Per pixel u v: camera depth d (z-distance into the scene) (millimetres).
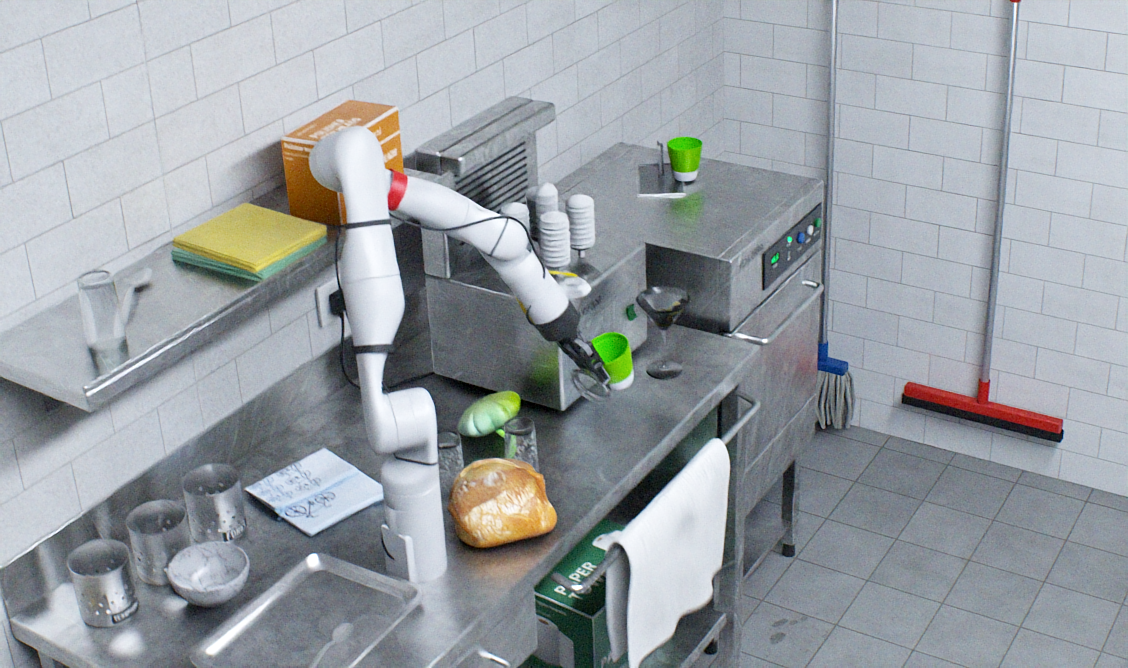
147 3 2418
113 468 2545
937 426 4281
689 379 2992
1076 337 3935
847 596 3725
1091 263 3836
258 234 2490
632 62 3798
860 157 4109
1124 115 3646
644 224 3292
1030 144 3815
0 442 2325
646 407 2905
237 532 2571
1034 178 3843
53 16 2262
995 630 3562
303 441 2858
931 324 4173
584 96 3631
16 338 2265
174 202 2554
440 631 2328
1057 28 3664
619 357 2685
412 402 2336
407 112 3057
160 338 2243
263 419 2845
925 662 3478
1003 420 4063
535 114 2983
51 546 2444
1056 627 3553
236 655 2292
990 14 3750
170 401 2634
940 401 4153
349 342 3026
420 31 3042
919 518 4003
